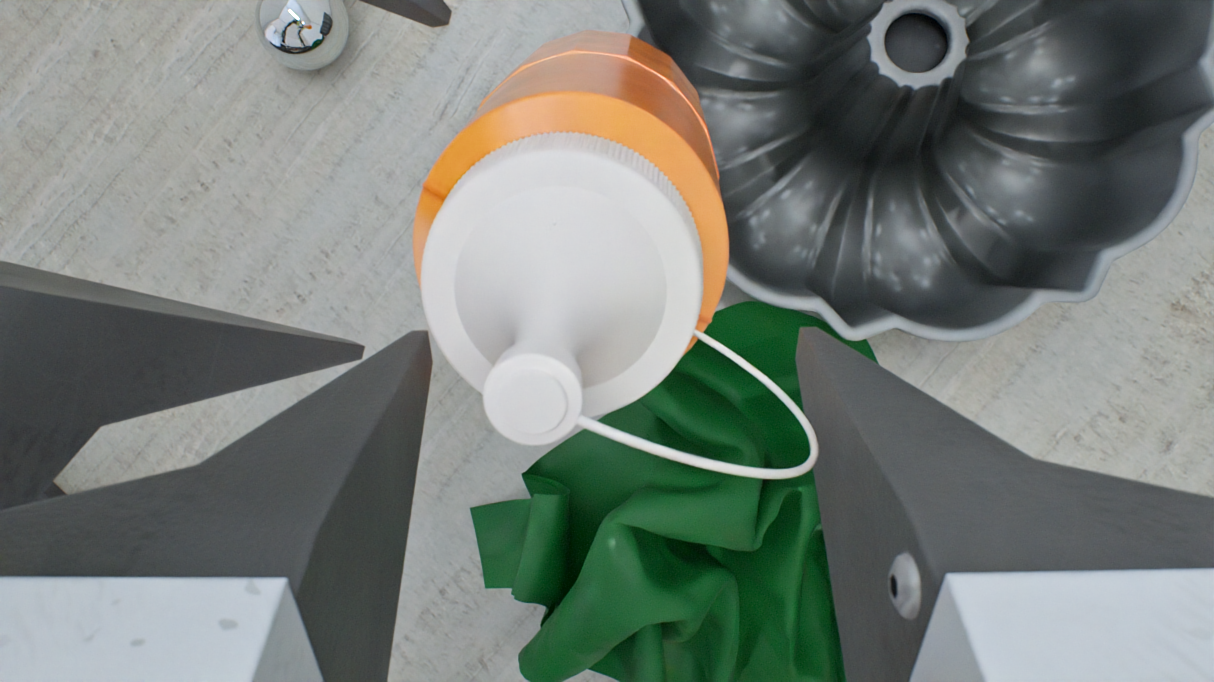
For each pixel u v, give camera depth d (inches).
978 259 18.20
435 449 19.66
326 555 3.37
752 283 15.18
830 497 4.53
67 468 20.51
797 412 5.04
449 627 19.56
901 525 3.40
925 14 15.25
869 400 4.28
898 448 3.82
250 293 20.15
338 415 4.18
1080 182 17.42
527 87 5.89
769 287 15.99
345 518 3.61
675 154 5.47
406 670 19.64
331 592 3.42
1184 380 18.17
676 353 5.12
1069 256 15.66
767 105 18.66
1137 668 2.66
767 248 18.56
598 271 4.62
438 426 19.67
